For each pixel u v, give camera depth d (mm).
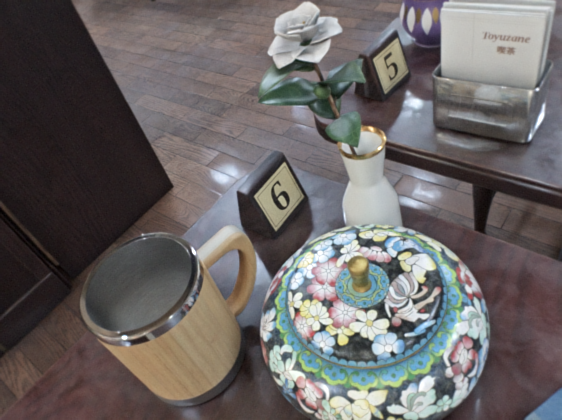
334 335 278
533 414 300
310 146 1550
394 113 542
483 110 461
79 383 401
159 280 376
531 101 428
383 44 542
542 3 395
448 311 286
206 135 1729
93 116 1275
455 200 1262
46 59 1134
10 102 1104
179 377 330
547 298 356
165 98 1976
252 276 377
